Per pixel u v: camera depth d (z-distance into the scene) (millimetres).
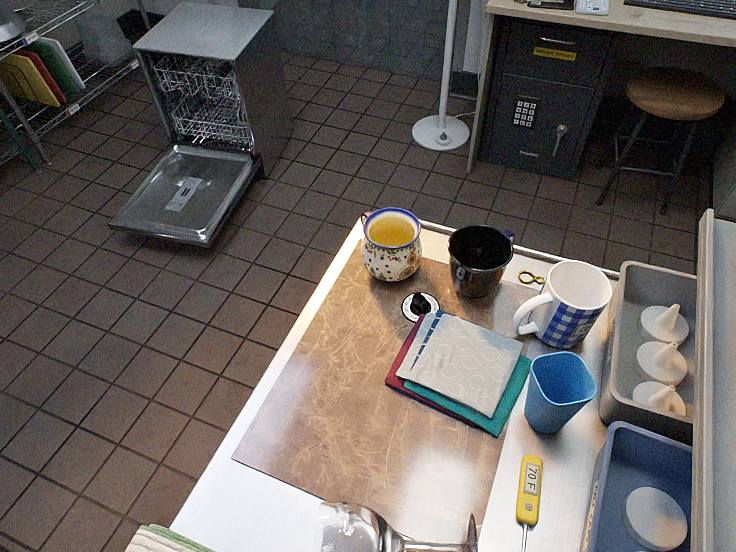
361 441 652
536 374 638
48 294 1986
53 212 2281
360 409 679
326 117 2696
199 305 1933
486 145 2337
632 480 614
